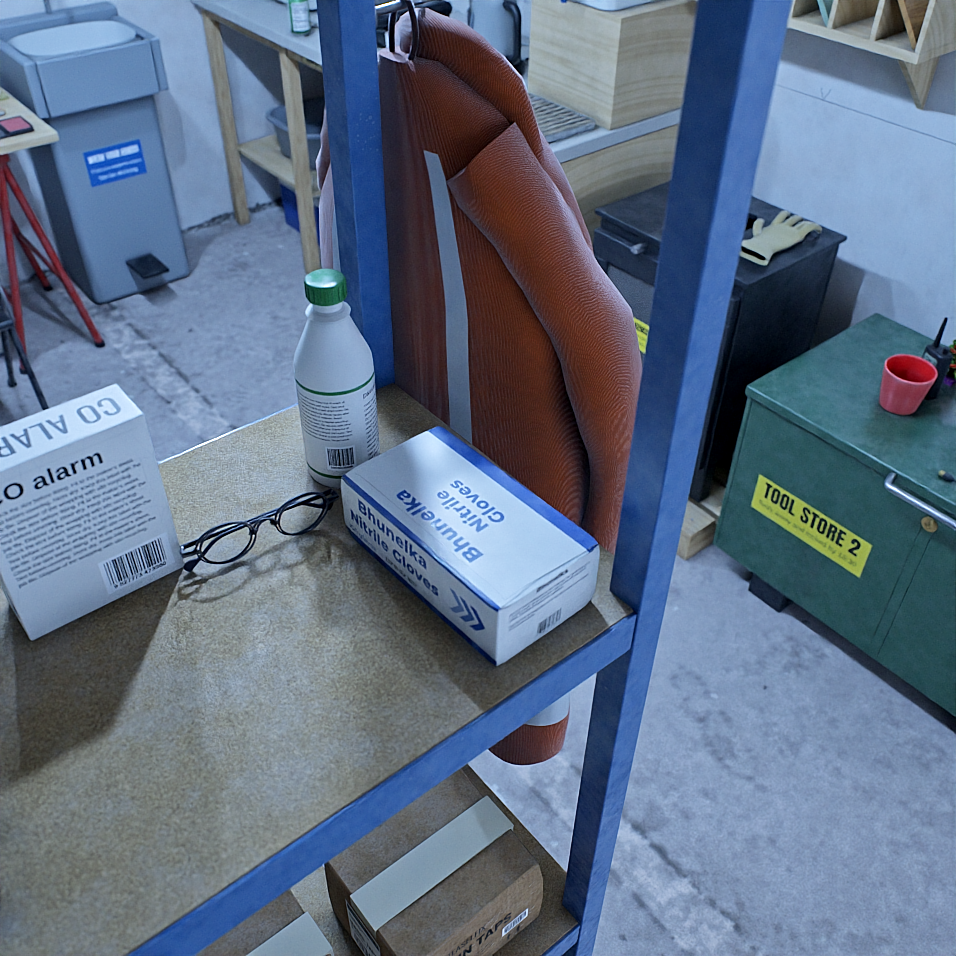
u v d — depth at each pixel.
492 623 0.696
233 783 0.650
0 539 0.677
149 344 3.317
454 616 0.739
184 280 3.654
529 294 0.841
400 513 0.759
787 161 2.495
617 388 0.877
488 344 0.894
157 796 0.643
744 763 2.082
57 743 0.673
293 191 3.832
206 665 0.726
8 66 3.005
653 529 0.707
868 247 2.413
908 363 2.065
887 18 1.974
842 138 2.348
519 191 0.807
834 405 2.083
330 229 1.036
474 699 0.704
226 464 0.905
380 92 0.848
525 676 0.720
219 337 3.354
